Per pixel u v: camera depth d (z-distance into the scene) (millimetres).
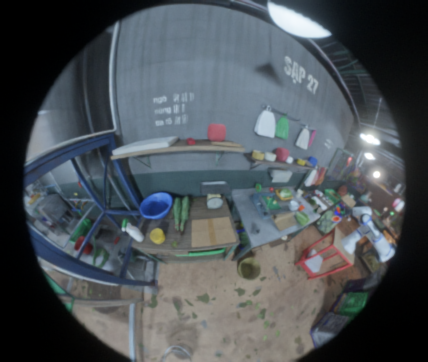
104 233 991
